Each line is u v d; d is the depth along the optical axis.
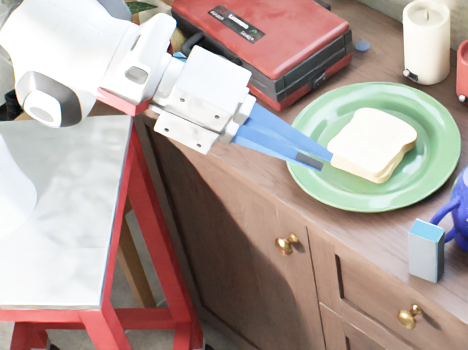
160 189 1.850
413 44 1.555
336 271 1.505
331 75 1.619
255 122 1.021
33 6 0.970
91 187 1.512
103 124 1.614
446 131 1.502
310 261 1.551
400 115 1.550
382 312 1.497
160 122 1.052
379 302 1.483
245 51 1.548
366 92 1.574
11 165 1.433
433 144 1.495
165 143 1.714
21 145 1.587
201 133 1.042
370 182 1.453
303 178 1.447
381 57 1.663
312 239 1.496
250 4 1.633
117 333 1.431
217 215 1.740
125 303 2.294
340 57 1.611
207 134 1.040
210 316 2.117
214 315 2.099
